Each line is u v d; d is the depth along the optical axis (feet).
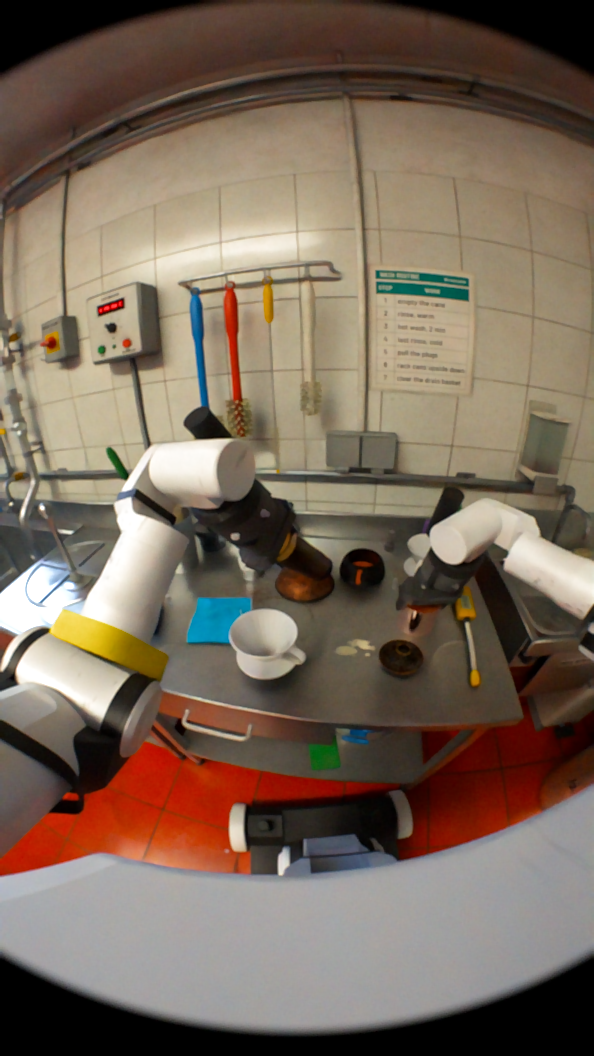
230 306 1.993
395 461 2.734
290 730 1.697
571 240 1.316
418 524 2.939
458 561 1.276
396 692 1.595
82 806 0.389
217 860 1.977
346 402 2.545
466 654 1.777
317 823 2.144
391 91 0.758
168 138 1.271
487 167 1.148
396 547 2.974
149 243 1.961
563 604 0.921
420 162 1.278
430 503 2.876
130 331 2.198
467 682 1.582
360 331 2.164
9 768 0.266
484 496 2.733
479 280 1.787
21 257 1.979
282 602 2.361
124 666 0.736
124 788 2.699
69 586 2.606
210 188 1.637
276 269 2.034
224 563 2.837
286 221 1.787
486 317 1.939
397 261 1.852
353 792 2.844
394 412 2.515
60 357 2.431
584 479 2.405
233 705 1.562
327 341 2.304
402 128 1.079
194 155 1.417
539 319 1.818
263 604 2.345
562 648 1.823
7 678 0.516
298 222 1.782
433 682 1.624
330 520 3.081
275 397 2.620
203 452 0.928
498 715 1.333
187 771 3.090
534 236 1.422
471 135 0.966
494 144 0.963
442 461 2.650
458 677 1.627
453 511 1.426
